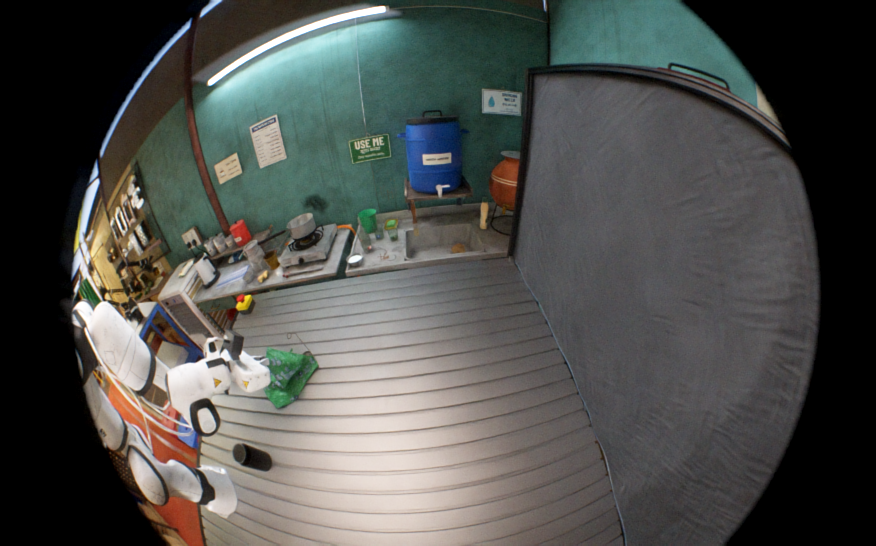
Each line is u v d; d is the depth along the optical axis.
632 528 0.219
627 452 0.341
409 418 0.548
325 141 1.037
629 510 0.259
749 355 0.099
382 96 0.926
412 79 0.881
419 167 1.001
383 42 0.684
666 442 0.237
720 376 0.150
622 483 0.320
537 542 0.298
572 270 0.571
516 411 0.553
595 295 0.482
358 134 1.058
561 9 0.429
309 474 0.415
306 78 0.726
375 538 0.315
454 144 0.942
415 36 0.685
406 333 0.739
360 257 1.150
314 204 1.290
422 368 0.652
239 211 1.157
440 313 0.793
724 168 0.106
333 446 0.481
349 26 0.555
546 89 0.445
